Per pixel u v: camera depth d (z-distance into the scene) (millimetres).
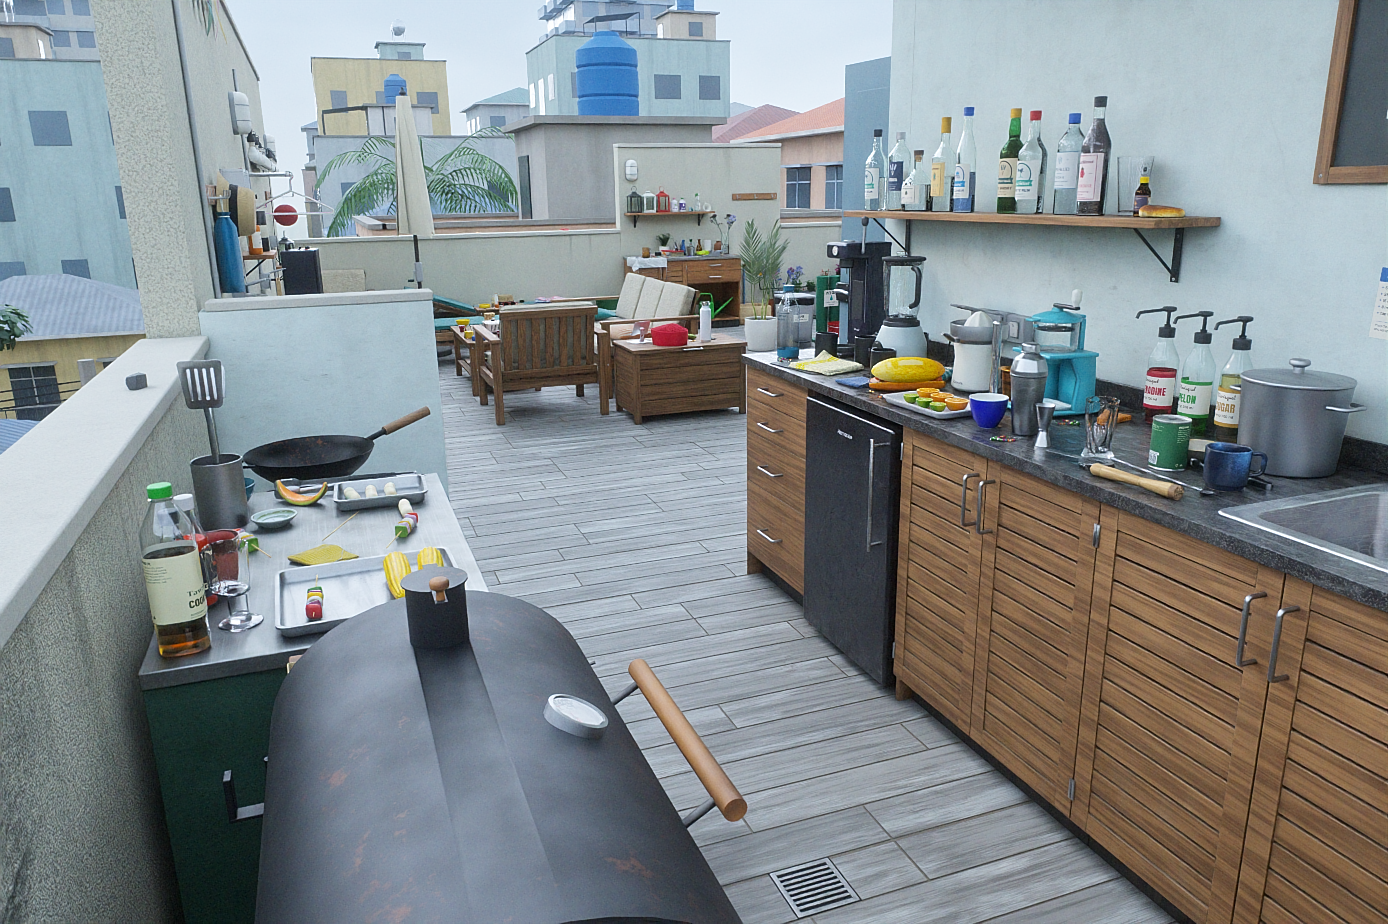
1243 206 2326
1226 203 2369
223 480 2116
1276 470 2056
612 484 5179
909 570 2780
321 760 996
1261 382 2039
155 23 2786
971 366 2902
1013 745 2414
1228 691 1791
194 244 3085
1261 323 2315
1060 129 2863
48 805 1145
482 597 1308
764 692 3014
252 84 8007
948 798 2477
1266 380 2039
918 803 2459
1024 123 3003
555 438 6170
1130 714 2030
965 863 2238
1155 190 2564
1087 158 2554
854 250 3488
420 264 9228
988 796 2482
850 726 2815
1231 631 1771
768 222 11330
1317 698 1624
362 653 1169
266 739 1608
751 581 3867
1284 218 2231
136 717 1618
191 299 2961
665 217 10882
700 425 6437
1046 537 2216
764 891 2161
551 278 10598
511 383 6588
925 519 2674
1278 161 2230
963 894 2141
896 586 2874
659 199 10634
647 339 6810
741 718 2868
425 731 973
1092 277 2807
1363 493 1933
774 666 3177
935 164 3199
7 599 1037
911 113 3556
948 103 3346
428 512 2241
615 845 820
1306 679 1640
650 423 6519
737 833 2358
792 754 2682
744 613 3577
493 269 10357
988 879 2186
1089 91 2741
